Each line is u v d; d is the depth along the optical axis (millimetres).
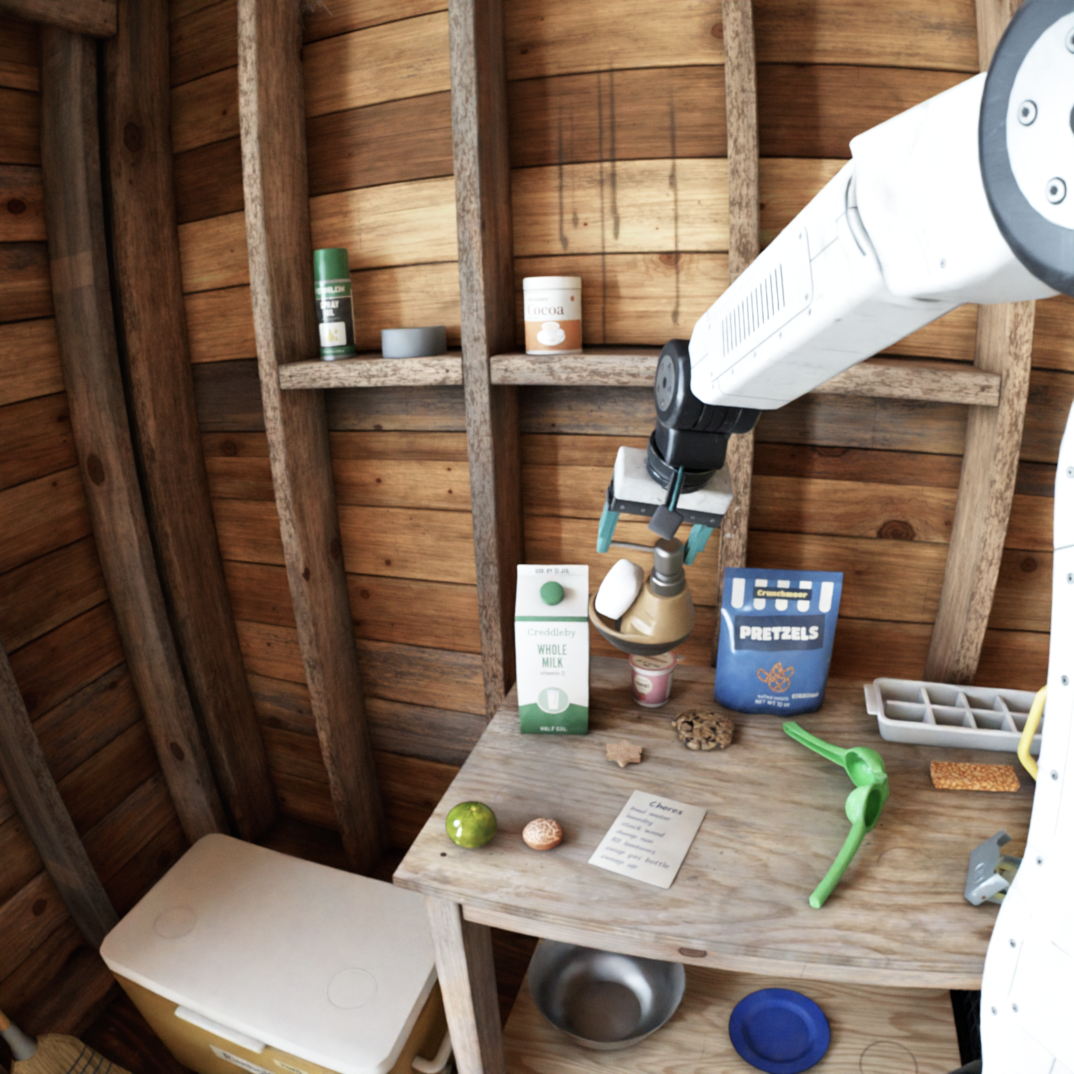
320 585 1378
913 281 259
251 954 1027
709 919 637
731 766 872
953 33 794
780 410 1093
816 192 955
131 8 1041
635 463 653
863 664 1194
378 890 1183
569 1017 1133
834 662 1210
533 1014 1147
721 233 1023
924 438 1031
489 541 1169
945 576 1083
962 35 790
